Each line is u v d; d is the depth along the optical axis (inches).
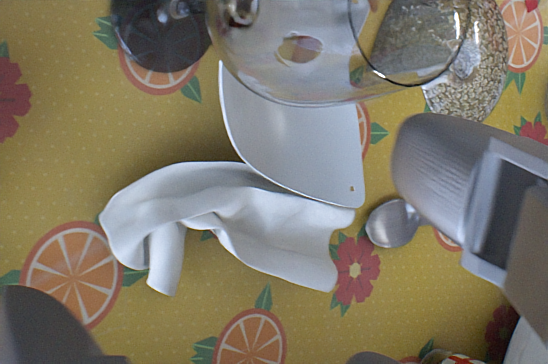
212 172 18.94
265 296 19.84
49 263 16.97
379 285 21.80
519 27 24.99
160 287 17.42
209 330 18.99
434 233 22.92
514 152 6.26
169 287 17.60
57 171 17.09
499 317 24.30
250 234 19.44
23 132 16.72
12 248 16.56
